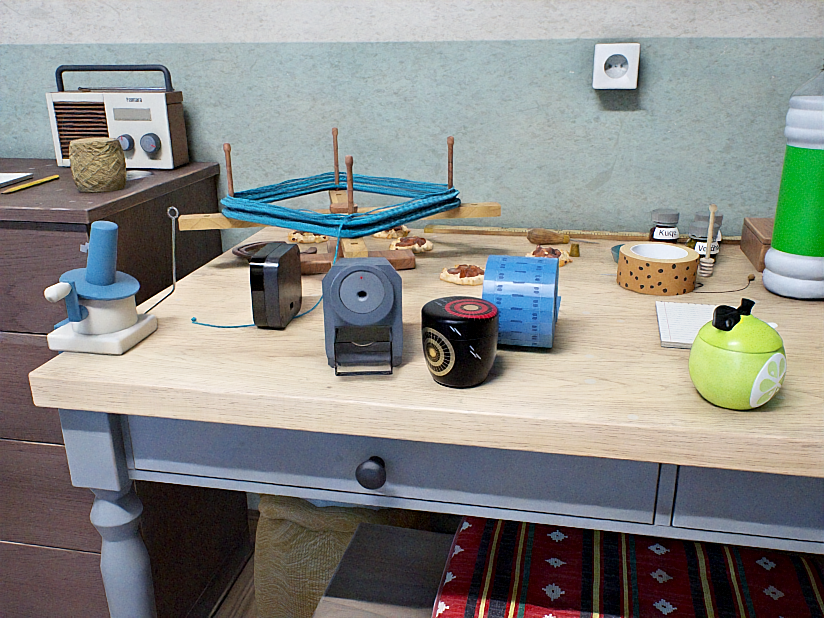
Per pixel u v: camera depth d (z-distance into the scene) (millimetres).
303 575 1375
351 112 1433
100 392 840
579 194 1402
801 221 1029
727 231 1371
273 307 954
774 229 1076
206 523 1586
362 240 1016
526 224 1440
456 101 1389
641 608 961
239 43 1433
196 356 896
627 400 776
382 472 815
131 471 921
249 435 866
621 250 1124
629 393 792
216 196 1543
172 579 1455
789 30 1246
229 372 852
